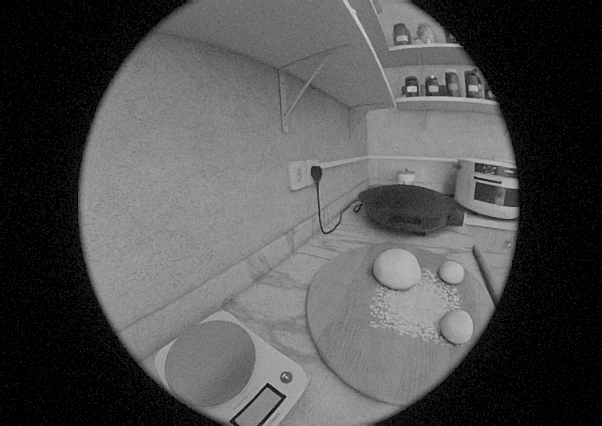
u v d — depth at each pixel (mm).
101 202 155
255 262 401
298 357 224
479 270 311
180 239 264
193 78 242
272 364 195
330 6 183
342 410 140
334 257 459
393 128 1092
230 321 267
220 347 210
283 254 490
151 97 193
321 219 669
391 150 1141
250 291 375
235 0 153
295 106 490
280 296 358
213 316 275
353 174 1001
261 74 367
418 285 313
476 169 571
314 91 568
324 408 146
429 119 931
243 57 317
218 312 285
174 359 175
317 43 294
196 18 167
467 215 636
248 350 210
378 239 557
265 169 420
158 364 163
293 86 471
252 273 395
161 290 233
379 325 246
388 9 799
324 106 638
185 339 213
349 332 244
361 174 1154
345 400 152
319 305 308
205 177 295
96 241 148
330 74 457
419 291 296
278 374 181
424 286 305
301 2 175
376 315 267
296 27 239
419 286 310
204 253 304
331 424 123
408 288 296
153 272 223
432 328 210
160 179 228
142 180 205
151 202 220
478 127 739
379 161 1213
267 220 443
